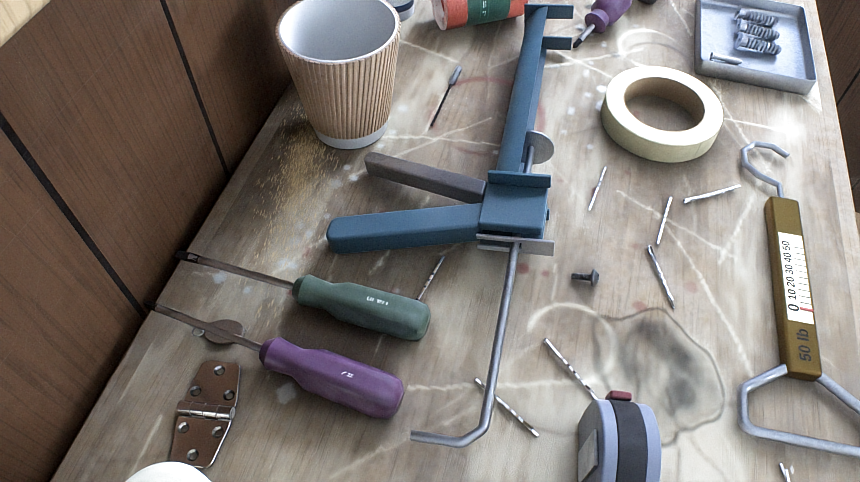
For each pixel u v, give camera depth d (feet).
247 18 1.814
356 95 1.692
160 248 1.641
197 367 1.476
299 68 1.626
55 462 1.396
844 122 4.400
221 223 1.730
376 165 1.769
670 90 2.022
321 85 1.647
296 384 1.454
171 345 1.509
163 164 1.571
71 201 1.277
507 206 1.592
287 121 1.970
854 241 1.713
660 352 1.508
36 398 1.294
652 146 1.840
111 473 1.326
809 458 1.356
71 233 1.298
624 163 1.877
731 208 1.778
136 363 1.479
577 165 1.870
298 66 1.619
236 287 1.608
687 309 1.581
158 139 1.527
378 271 1.641
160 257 1.650
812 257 1.679
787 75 2.115
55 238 1.255
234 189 1.803
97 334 1.456
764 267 1.658
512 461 1.353
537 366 1.486
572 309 1.579
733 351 1.512
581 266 1.656
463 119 1.981
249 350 1.504
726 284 1.626
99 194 1.358
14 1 0.310
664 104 2.035
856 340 1.530
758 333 1.541
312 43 1.834
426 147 1.907
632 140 1.865
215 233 1.709
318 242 1.694
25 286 1.201
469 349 1.511
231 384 1.442
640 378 1.469
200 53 1.620
